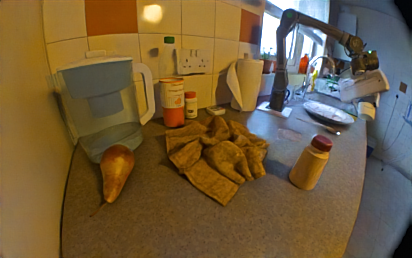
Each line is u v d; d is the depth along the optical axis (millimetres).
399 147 1032
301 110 648
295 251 143
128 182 263
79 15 272
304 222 180
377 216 680
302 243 151
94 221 183
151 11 368
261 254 149
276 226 183
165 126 478
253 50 661
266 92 881
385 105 1221
